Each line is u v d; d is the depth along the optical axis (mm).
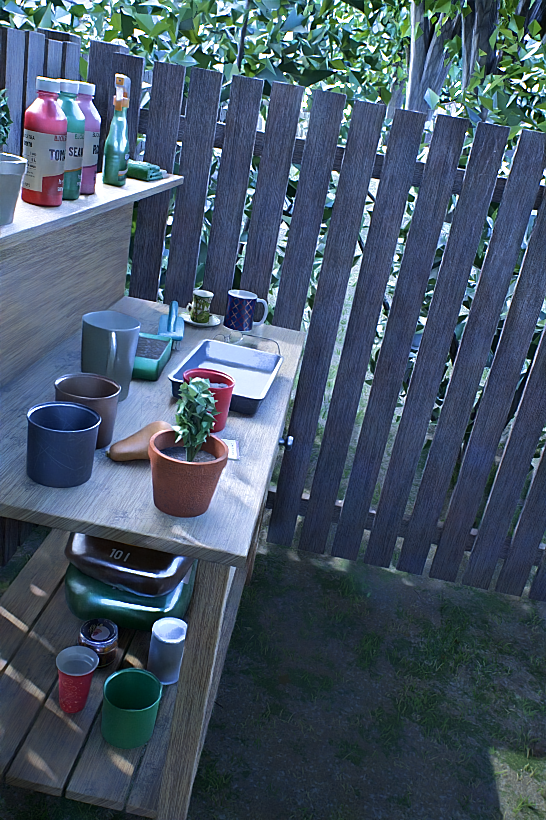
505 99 3344
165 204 2227
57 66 1876
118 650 1633
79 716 1449
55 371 1569
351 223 2187
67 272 1669
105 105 2165
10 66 1632
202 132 2144
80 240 1710
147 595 1661
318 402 2398
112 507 1121
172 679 1565
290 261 2246
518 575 2536
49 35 1962
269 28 2824
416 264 2207
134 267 2307
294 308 2296
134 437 1252
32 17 3058
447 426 2375
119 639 1665
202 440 1118
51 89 1215
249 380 1712
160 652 1534
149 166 1807
